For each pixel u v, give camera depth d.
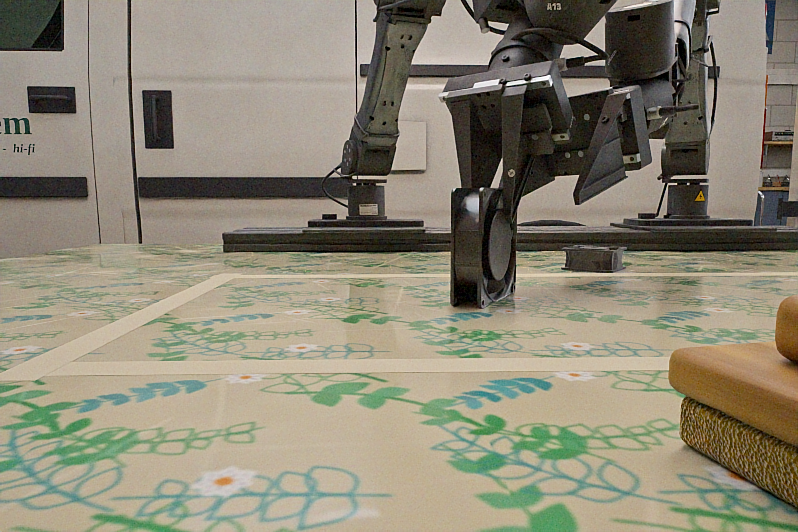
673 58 0.573
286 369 0.295
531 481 0.180
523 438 0.211
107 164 2.093
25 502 0.168
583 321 0.407
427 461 0.193
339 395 0.257
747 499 0.169
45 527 0.156
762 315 0.426
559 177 2.169
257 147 2.106
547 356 0.319
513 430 0.219
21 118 2.058
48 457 0.197
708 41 0.844
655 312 0.437
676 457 0.196
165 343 0.348
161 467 0.189
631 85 0.570
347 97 2.102
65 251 0.923
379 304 0.471
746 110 2.168
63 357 0.317
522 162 0.502
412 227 0.925
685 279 0.608
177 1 2.075
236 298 0.500
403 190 2.152
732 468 0.183
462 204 0.460
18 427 0.223
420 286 0.564
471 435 0.214
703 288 0.549
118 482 0.180
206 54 2.075
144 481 0.180
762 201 4.752
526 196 2.175
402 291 0.534
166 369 0.295
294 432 0.217
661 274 0.644
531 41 0.510
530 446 0.205
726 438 0.184
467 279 0.457
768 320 0.409
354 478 0.182
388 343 0.347
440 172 2.147
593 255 0.663
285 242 0.909
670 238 0.915
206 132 2.093
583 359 0.312
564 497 0.170
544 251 0.911
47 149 2.077
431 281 0.596
